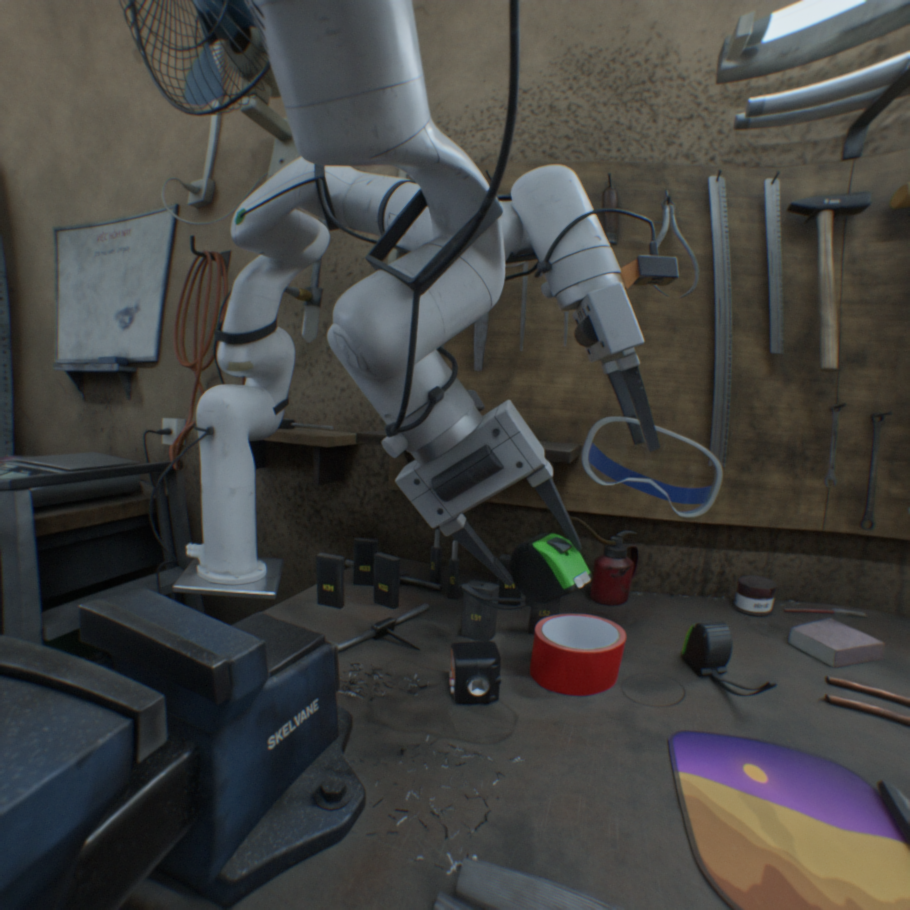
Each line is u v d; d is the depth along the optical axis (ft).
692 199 2.475
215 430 2.221
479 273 1.156
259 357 2.317
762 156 2.415
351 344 1.059
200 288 3.565
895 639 1.978
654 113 2.595
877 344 2.196
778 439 2.407
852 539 2.366
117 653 0.762
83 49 4.185
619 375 1.675
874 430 2.161
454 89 2.997
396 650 1.910
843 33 2.203
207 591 2.152
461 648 1.606
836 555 2.398
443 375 1.370
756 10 2.399
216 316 3.429
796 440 2.371
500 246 1.142
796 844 0.972
